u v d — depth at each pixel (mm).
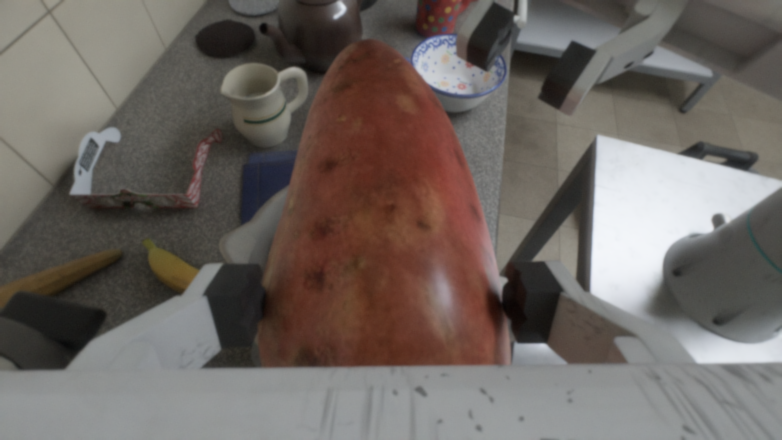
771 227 415
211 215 517
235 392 61
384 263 101
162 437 55
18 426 56
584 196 654
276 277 116
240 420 57
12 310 317
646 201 608
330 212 115
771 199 427
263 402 60
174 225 506
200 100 625
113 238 492
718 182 636
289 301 110
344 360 97
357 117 130
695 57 150
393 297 97
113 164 551
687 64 1875
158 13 647
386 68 146
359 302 98
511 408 59
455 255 107
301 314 107
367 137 125
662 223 587
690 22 147
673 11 132
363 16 768
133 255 482
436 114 142
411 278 99
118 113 602
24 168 481
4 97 443
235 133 593
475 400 60
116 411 58
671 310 516
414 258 102
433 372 66
